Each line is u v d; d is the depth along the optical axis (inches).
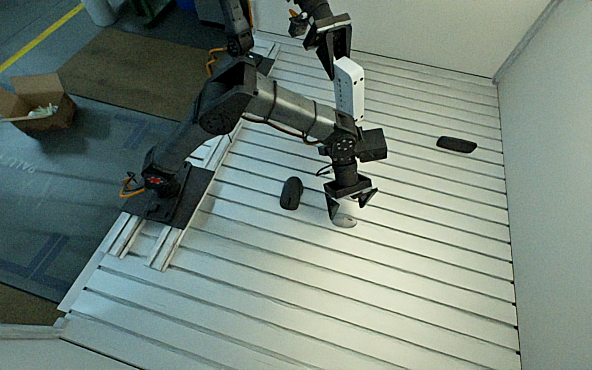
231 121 18.50
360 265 27.85
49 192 67.96
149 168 23.80
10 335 19.80
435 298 26.49
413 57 43.26
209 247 28.34
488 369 24.16
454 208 31.29
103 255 27.77
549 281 23.46
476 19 36.54
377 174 33.28
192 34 100.87
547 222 25.36
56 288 57.18
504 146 35.47
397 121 37.57
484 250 28.96
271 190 31.80
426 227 30.06
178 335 24.39
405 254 28.53
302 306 25.82
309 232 29.42
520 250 27.76
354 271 27.54
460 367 23.78
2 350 17.25
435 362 23.91
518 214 29.47
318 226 30.18
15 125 74.45
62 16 104.19
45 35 98.25
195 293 26.13
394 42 42.15
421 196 31.94
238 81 18.86
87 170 71.34
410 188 32.43
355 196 25.48
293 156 34.24
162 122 79.94
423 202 31.65
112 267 27.10
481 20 36.47
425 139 36.14
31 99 78.42
